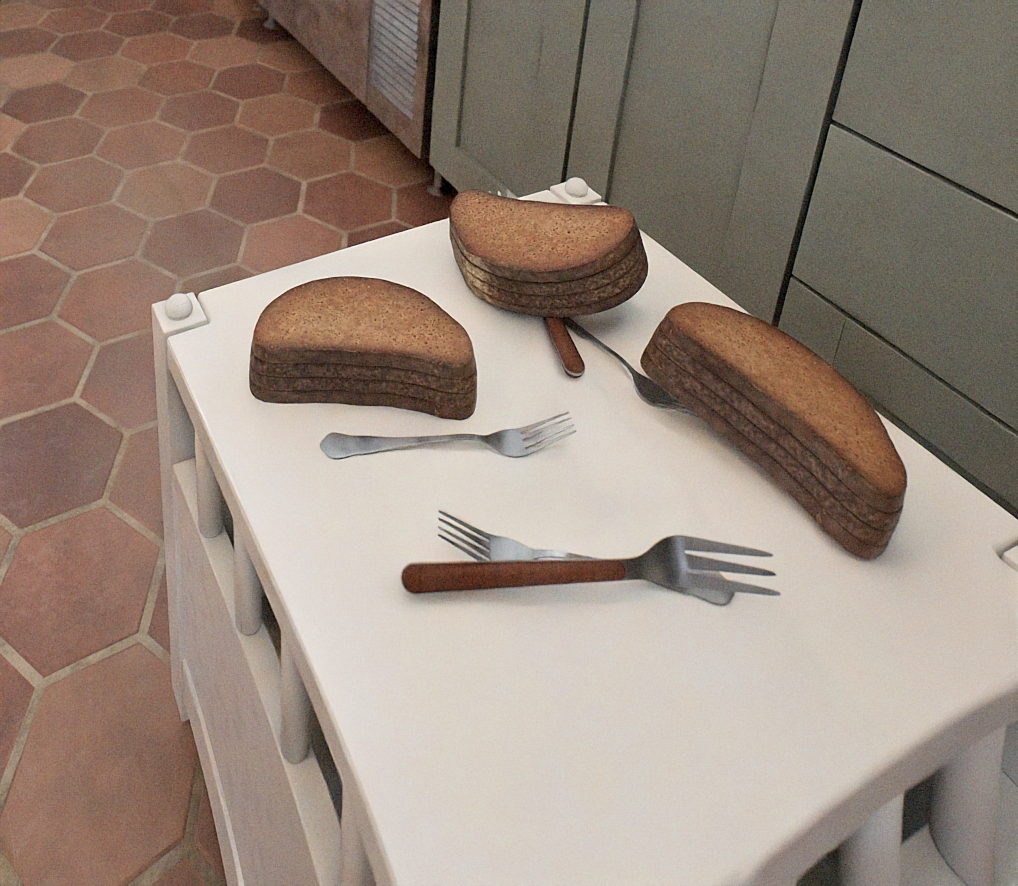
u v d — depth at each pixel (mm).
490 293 709
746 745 453
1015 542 564
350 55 1723
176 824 791
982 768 521
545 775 435
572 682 469
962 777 529
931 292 771
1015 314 717
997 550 557
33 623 928
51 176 1660
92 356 1261
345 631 488
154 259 1451
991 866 542
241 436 601
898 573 534
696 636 493
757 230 925
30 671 889
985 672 498
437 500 561
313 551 529
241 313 706
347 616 495
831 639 498
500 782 432
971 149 725
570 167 1180
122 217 1550
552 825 421
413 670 471
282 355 611
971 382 755
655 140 1046
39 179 1651
